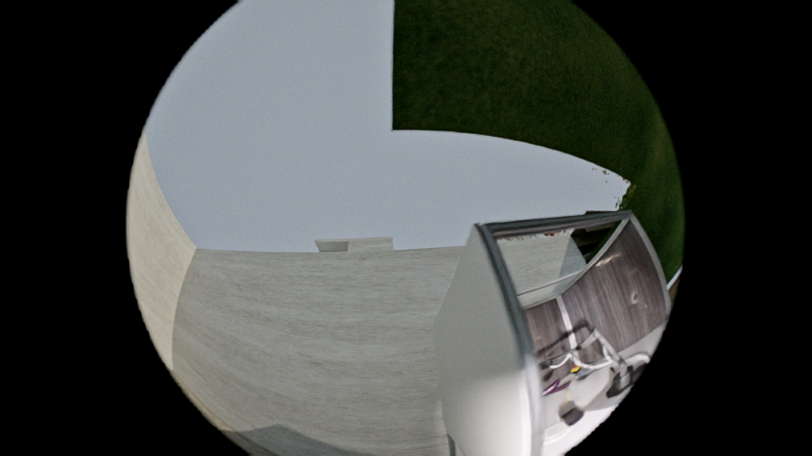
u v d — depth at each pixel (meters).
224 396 0.531
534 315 1.262
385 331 1.547
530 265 2.043
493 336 0.350
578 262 2.013
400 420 0.921
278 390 0.934
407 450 0.660
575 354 0.848
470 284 0.516
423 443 0.723
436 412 0.976
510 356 0.265
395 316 1.657
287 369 1.133
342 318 1.607
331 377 1.173
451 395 0.655
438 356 1.037
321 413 0.877
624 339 0.372
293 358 1.233
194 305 1.211
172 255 1.185
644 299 0.309
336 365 1.266
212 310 1.299
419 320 1.632
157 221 0.819
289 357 1.230
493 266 0.392
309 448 0.498
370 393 1.107
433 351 1.413
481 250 0.437
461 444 0.359
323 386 1.093
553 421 0.244
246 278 1.757
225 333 1.167
